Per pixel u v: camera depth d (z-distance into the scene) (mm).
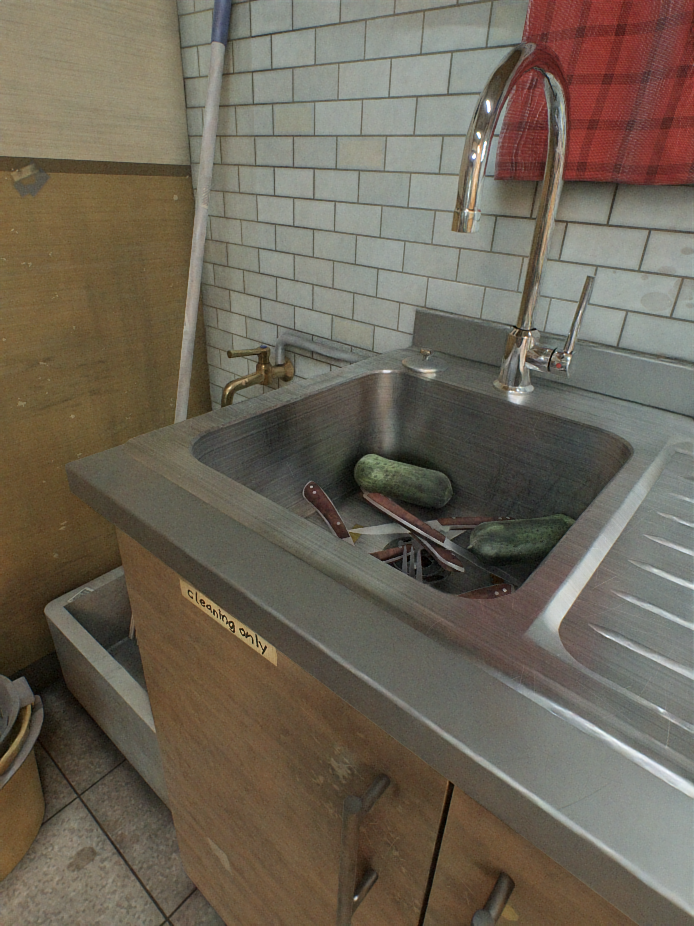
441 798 343
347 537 640
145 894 914
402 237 854
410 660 313
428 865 380
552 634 337
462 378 751
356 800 345
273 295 1087
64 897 906
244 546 401
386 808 391
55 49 872
